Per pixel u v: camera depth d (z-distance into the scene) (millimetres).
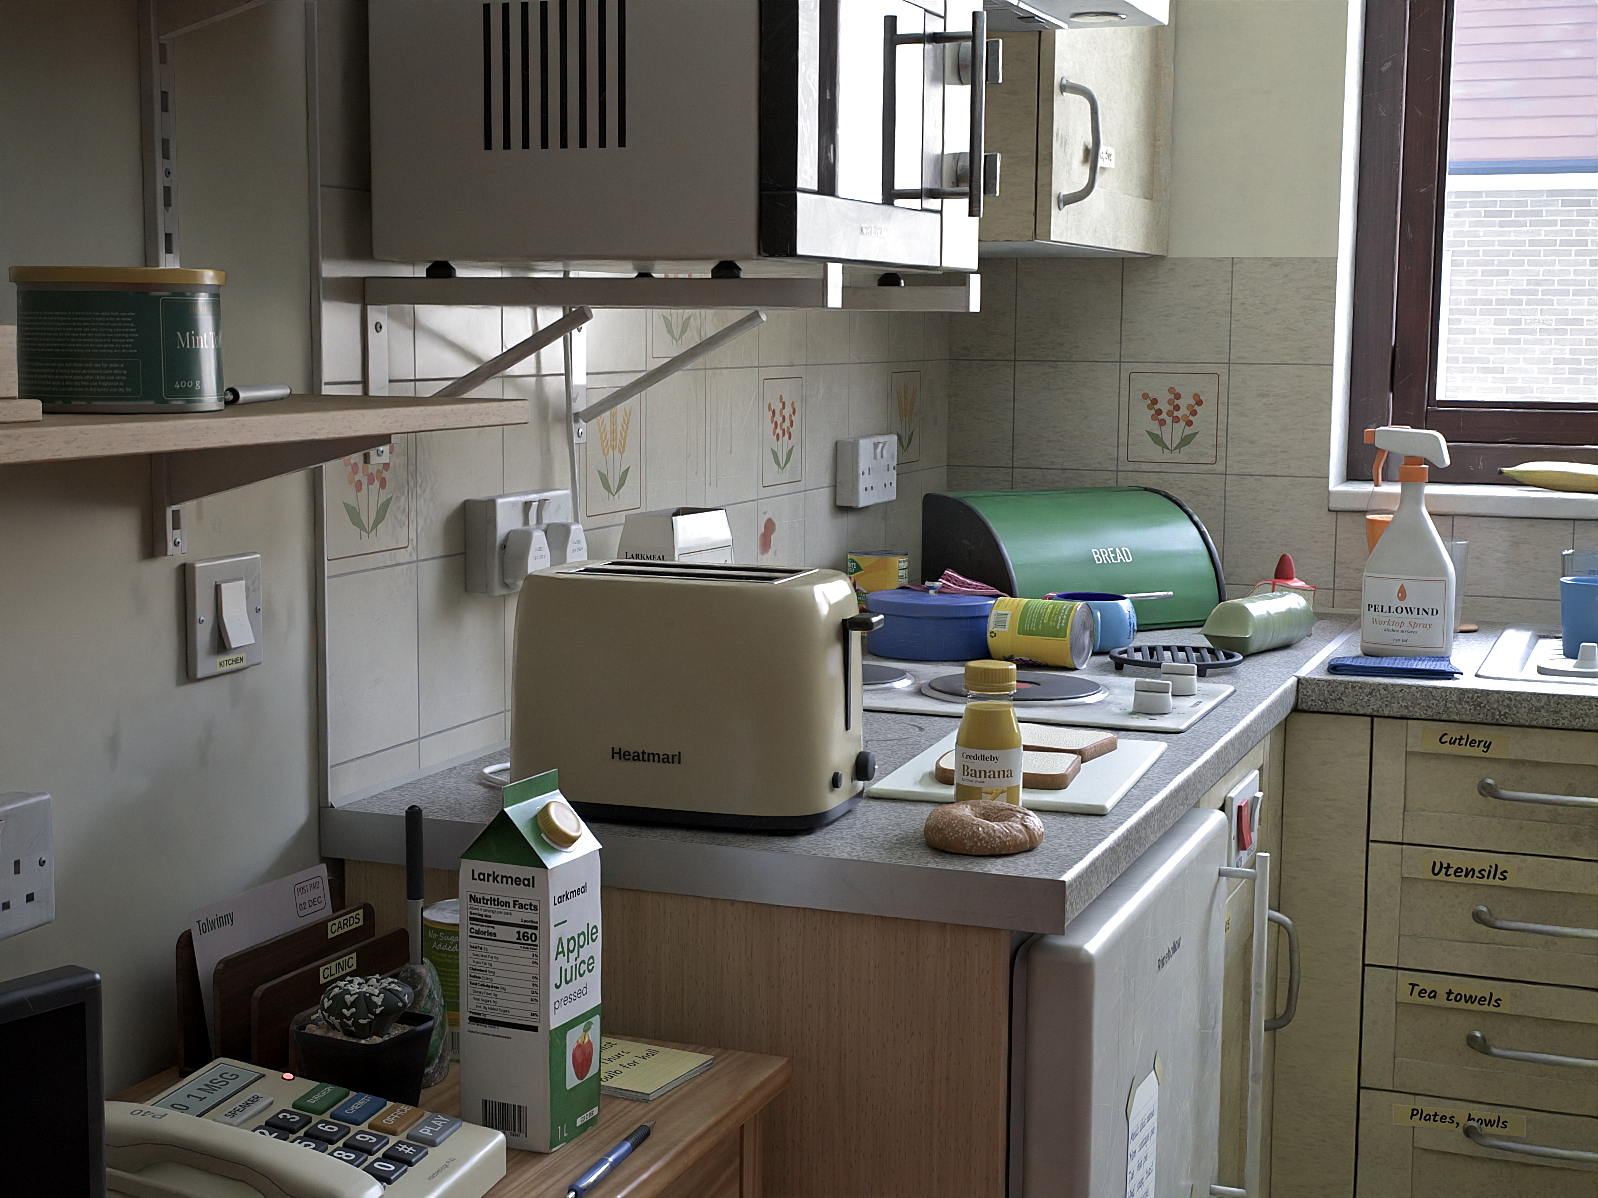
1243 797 2302
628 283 1748
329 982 1645
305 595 1792
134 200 1573
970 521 2876
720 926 1713
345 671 1837
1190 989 1981
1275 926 2593
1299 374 3111
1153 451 3195
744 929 1706
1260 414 3136
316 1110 1394
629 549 2194
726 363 2530
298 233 1758
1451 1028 2560
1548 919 2509
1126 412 3203
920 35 1906
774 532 2690
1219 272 3135
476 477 2019
